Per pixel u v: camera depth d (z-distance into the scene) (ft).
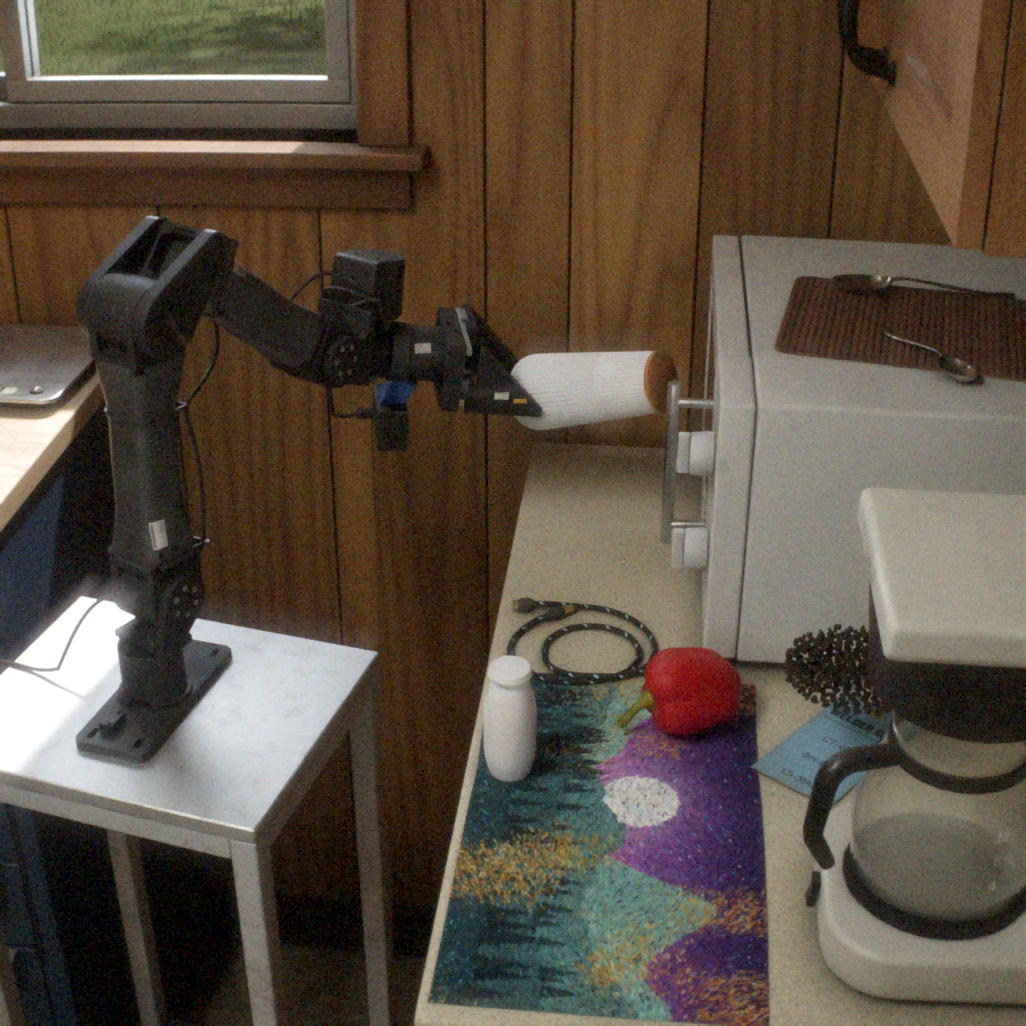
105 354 4.282
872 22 4.669
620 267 6.012
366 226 6.045
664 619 4.981
